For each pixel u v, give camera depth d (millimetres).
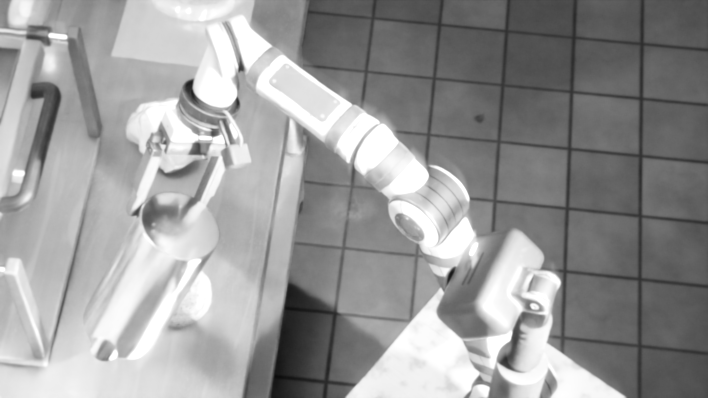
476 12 3547
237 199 2199
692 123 3392
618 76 3457
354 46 3486
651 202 3278
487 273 1364
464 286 1378
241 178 2219
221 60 1619
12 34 2033
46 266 2103
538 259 1393
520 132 3368
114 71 2316
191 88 1696
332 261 3181
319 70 3447
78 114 2272
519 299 1361
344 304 3127
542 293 1353
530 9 3556
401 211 1585
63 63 2322
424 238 1592
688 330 3115
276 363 3052
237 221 2179
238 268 2138
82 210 2154
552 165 3323
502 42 3502
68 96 2289
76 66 2069
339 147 1593
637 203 3276
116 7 2383
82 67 2070
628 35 3521
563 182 3300
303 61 3459
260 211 2189
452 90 3426
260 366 2784
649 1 3576
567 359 2130
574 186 3295
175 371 2051
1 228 2134
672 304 3146
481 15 3543
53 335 2053
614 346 3091
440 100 3410
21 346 2037
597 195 3284
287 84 1609
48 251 2116
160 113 2194
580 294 3153
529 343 1422
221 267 2138
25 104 1961
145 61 2328
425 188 1580
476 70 3457
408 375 2111
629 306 3141
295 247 3197
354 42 3492
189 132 1687
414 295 3142
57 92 1964
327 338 3085
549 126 3379
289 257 2909
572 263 3192
